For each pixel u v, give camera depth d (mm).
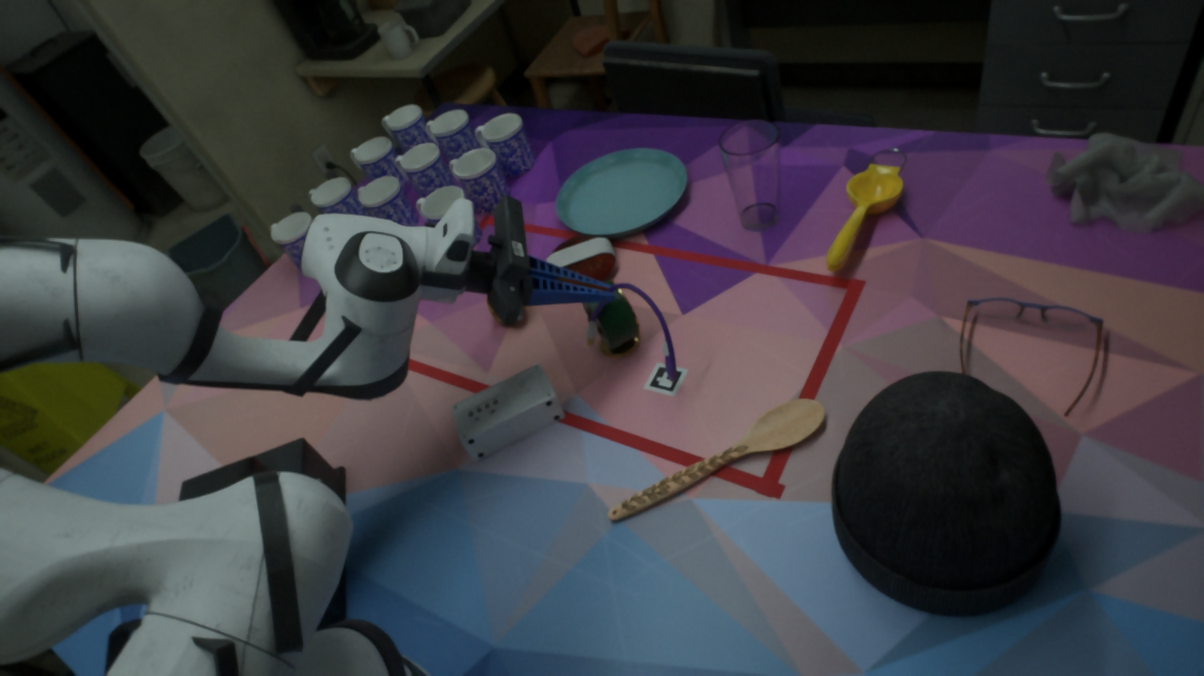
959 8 2218
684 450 885
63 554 443
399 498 961
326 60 2455
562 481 905
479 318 1165
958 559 610
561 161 1418
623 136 1416
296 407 1145
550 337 1088
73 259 587
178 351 649
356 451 1042
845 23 2424
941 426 596
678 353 994
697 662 713
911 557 633
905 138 1168
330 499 534
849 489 673
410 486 969
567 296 897
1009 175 1045
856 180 1078
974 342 872
